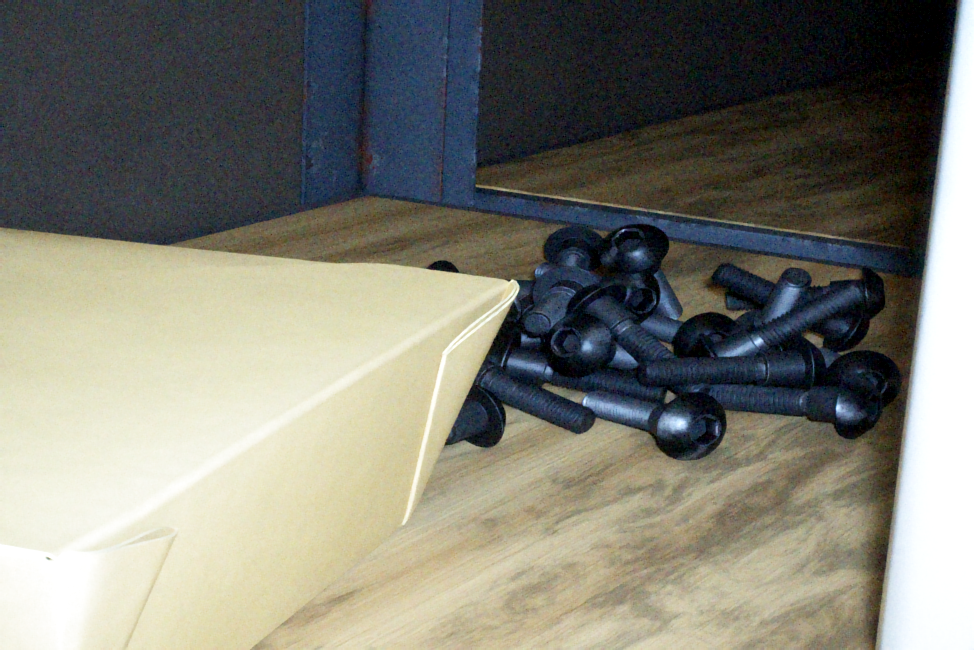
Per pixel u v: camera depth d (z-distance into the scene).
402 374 0.385
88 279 0.411
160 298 0.400
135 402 0.338
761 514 0.455
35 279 0.409
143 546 0.290
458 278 0.429
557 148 0.894
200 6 0.696
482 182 0.810
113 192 0.681
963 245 0.310
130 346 0.368
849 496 0.468
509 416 0.518
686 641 0.387
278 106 0.744
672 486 0.471
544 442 0.498
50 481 0.300
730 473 0.481
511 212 0.790
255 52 0.726
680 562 0.425
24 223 0.650
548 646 0.382
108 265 0.431
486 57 0.851
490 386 0.516
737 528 0.446
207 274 0.420
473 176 0.792
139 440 0.320
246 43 0.721
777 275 0.674
